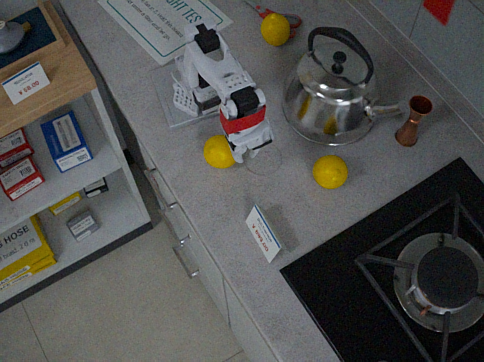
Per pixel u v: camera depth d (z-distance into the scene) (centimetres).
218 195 98.7
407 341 84.5
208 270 129.6
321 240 94.1
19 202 139.8
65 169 142.8
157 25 118.1
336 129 97.3
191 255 150.6
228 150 95.4
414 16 103.1
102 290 178.3
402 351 83.7
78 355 168.1
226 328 171.4
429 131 103.9
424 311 86.5
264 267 92.1
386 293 88.4
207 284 151.5
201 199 98.4
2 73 108.2
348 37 87.0
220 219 96.5
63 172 143.6
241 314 114.4
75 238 170.5
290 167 100.9
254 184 99.5
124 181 173.5
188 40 83.8
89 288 178.7
